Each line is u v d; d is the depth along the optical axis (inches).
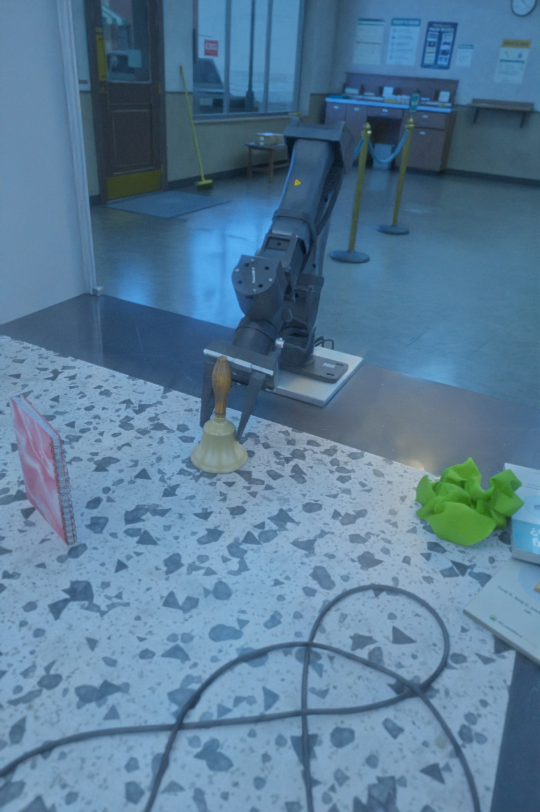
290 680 21.21
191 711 19.96
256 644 22.45
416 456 34.51
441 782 18.45
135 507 28.91
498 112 344.43
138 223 207.39
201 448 32.17
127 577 24.95
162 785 17.85
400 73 360.13
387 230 218.42
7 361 41.68
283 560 26.41
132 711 19.82
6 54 41.34
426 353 123.88
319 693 20.84
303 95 362.21
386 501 30.58
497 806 17.98
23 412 25.08
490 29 329.64
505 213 268.79
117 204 231.15
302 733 19.37
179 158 265.92
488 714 20.55
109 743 18.85
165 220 213.99
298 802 17.68
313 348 42.08
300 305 39.01
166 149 255.20
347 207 257.27
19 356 42.49
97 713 19.69
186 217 220.38
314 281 38.53
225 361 29.95
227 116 301.87
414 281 168.08
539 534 27.67
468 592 25.45
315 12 339.51
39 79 44.27
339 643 22.73
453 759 19.10
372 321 138.21
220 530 27.86
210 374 31.14
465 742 19.62
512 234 230.84
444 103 351.02
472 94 346.83
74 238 51.85
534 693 21.43
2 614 22.91
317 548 27.22
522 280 175.96
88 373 40.88
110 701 20.08
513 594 25.08
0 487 29.58
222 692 20.64
